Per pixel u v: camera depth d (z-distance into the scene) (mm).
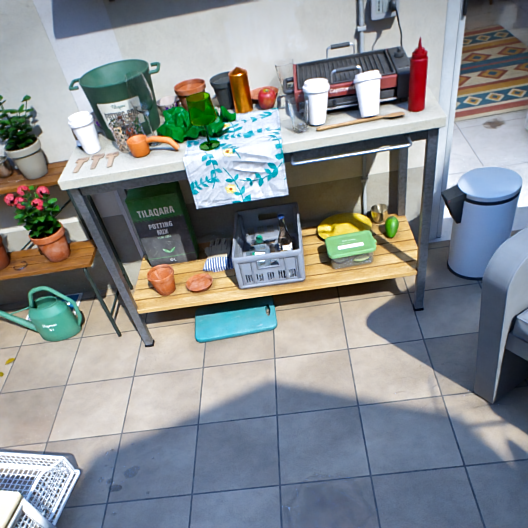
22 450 2129
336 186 2394
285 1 1845
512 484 1700
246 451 1952
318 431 1962
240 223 2402
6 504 1554
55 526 1763
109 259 2056
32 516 1654
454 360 2093
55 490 1904
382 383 2071
